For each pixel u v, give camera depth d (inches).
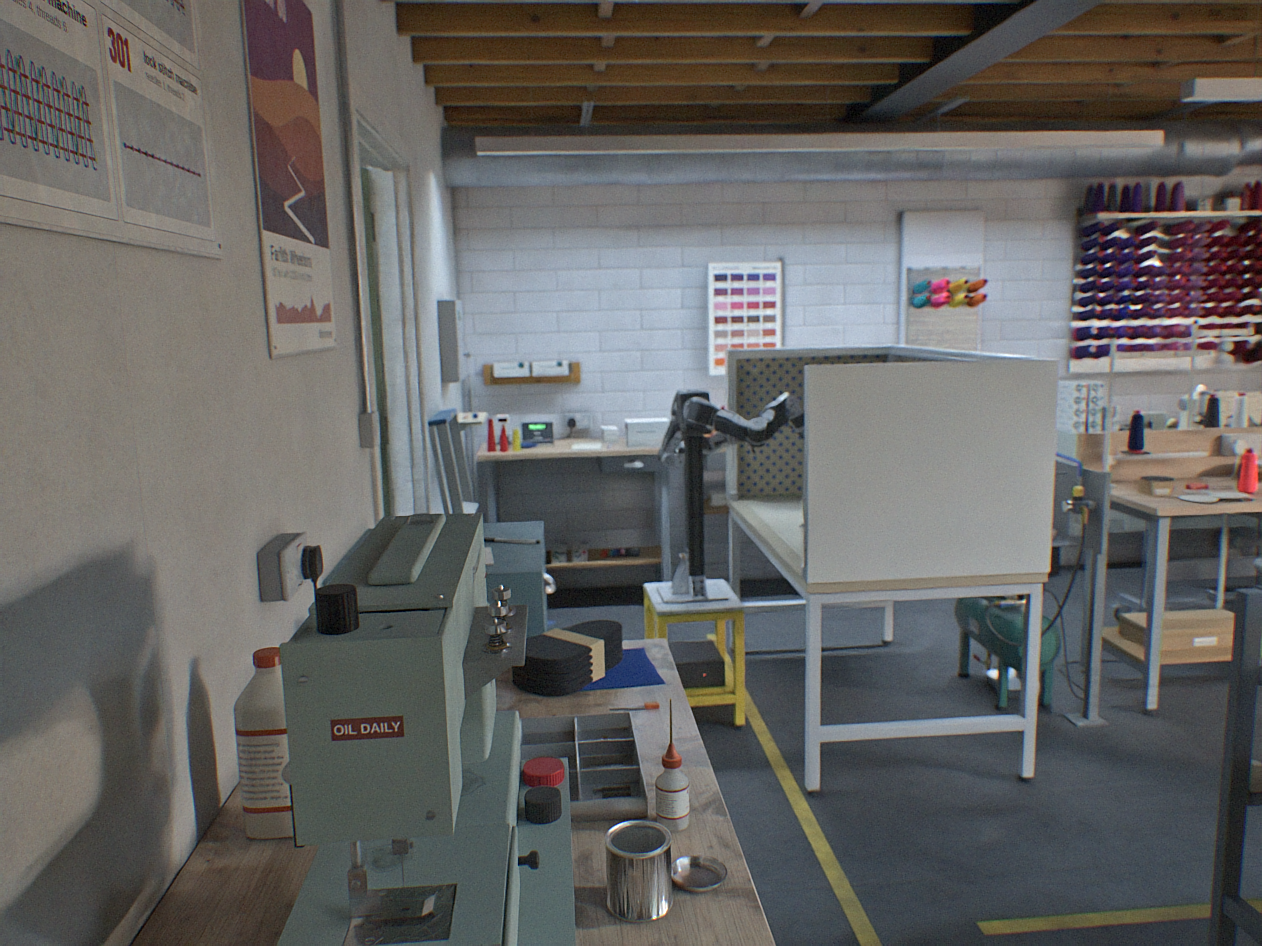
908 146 172.35
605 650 70.78
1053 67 167.01
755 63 161.63
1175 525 214.66
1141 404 217.70
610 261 202.57
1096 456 153.82
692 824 49.87
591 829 49.62
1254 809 114.37
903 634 178.20
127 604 42.39
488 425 189.73
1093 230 204.49
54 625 36.21
